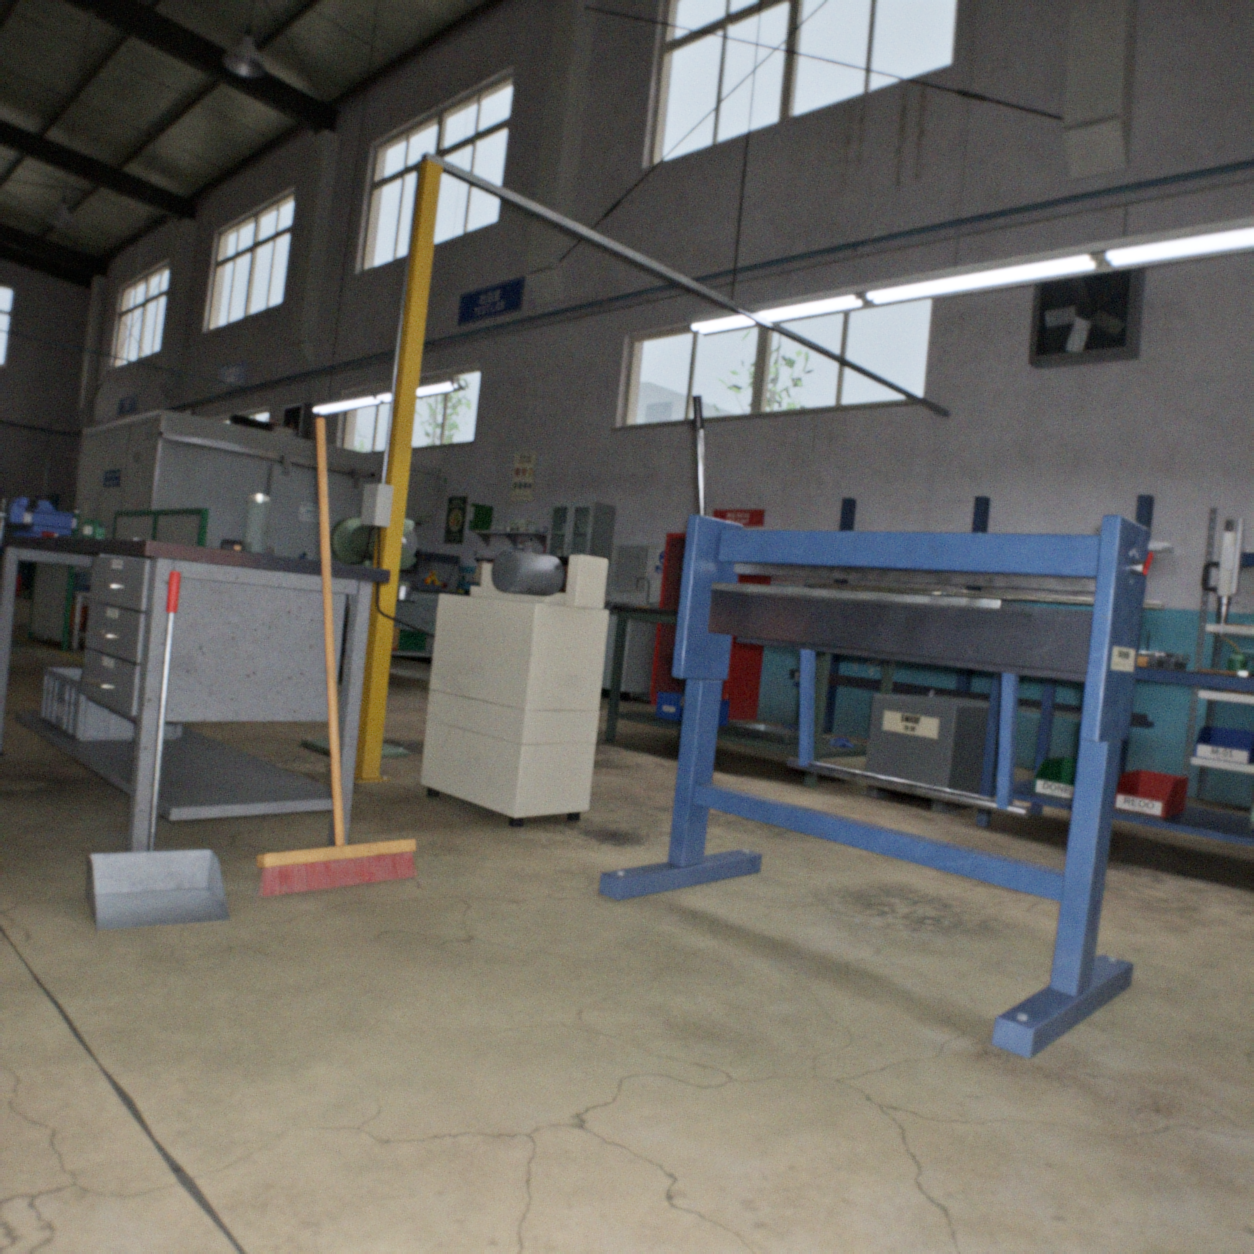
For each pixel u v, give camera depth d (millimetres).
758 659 8358
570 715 3470
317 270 14795
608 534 9789
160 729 2235
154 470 9693
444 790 3624
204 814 2470
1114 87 6280
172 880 2269
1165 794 4147
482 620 3523
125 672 2420
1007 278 4559
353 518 4680
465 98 12553
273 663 2625
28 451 23822
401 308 3885
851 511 7784
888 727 4735
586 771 3550
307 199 14912
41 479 24099
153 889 2244
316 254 14758
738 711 8214
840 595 2287
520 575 3253
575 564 3376
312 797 2718
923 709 4609
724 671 2898
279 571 2569
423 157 3896
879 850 2376
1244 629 5372
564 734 3456
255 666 2589
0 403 23262
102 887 2178
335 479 11030
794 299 5384
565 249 10619
